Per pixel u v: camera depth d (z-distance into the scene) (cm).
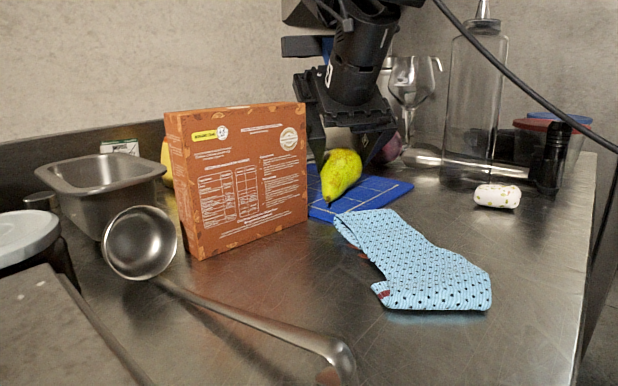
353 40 30.8
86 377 11.2
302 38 41.2
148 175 32.6
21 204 43.7
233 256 30.4
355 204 41.0
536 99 20.8
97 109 51.0
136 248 28.1
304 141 34.6
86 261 29.6
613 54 64.4
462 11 82.1
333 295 24.7
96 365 11.8
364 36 30.0
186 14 58.3
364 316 22.5
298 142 34.1
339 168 42.4
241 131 29.3
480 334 20.5
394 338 20.5
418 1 30.1
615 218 71.9
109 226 24.0
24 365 11.6
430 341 20.1
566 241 31.4
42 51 43.6
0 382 10.8
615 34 63.2
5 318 14.0
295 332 17.8
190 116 25.9
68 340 12.9
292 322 22.1
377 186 47.3
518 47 76.2
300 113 33.3
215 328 21.6
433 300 22.3
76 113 48.8
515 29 75.5
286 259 29.7
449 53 87.2
